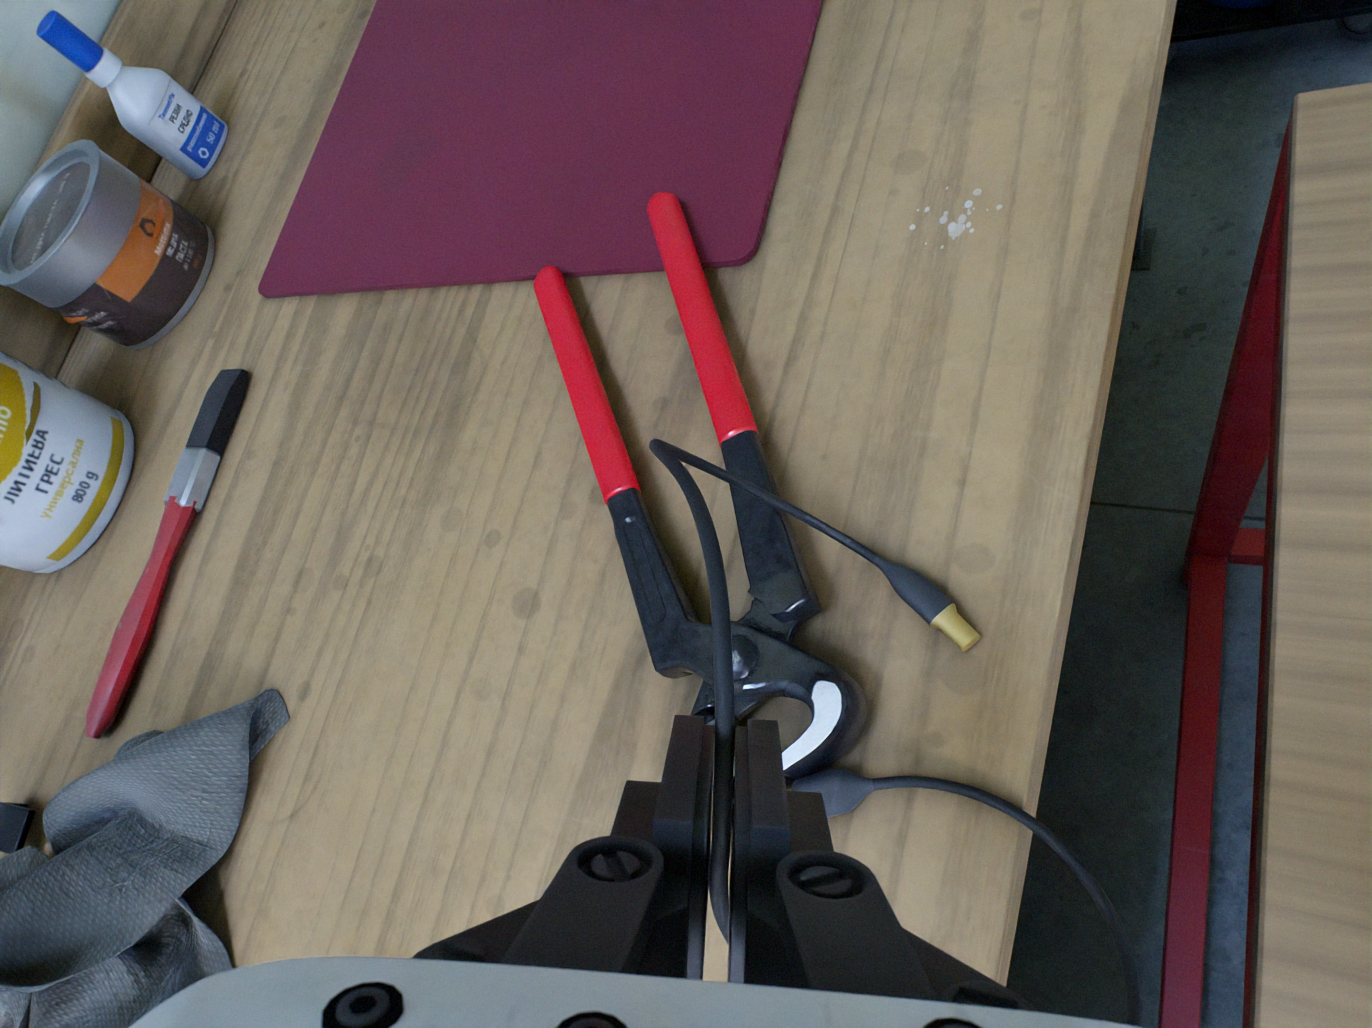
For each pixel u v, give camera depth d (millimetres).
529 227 404
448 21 500
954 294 293
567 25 444
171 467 487
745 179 350
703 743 135
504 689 326
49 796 437
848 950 87
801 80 358
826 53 358
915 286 301
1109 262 271
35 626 498
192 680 414
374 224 465
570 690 312
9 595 524
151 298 519
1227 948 866
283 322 483
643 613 285
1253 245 1082
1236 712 928
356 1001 66
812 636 276
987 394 276
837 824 253
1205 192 1133
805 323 318
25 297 570
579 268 378
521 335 388
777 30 370
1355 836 296
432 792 325
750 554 274
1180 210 1140
